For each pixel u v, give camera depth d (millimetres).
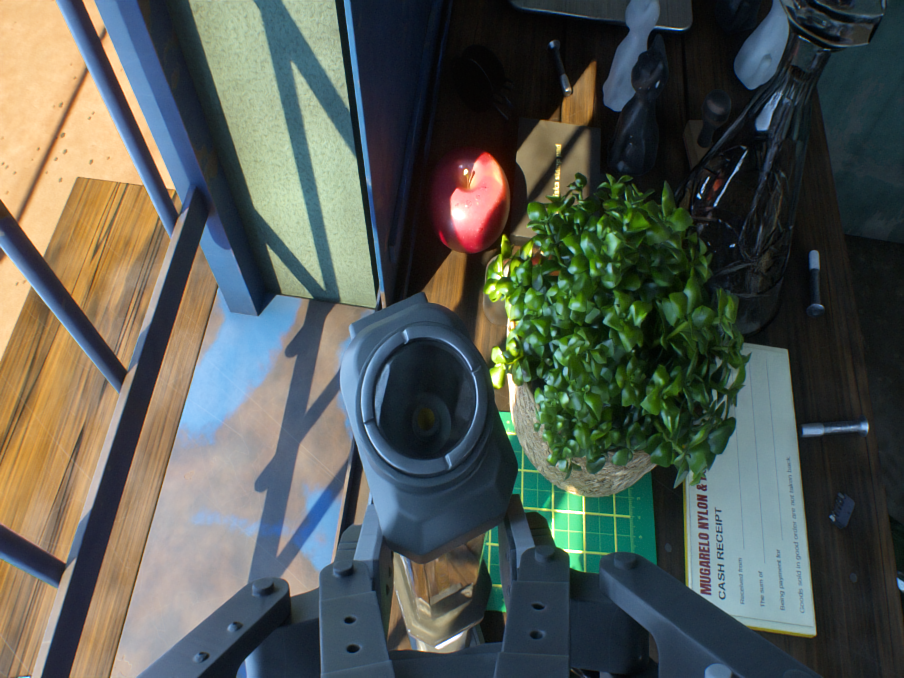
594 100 692
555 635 114
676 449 399
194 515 509
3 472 519
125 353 564
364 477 520
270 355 566
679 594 134
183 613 479
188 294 589
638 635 143
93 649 467
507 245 460
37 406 543
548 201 617
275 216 512
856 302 1730
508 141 667
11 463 522
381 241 488
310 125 433
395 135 505
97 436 533
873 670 468
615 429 397
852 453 536
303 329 576
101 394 548
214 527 505
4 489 513
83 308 582
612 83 669
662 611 129
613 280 354
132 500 512
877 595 490
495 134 671
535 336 373
